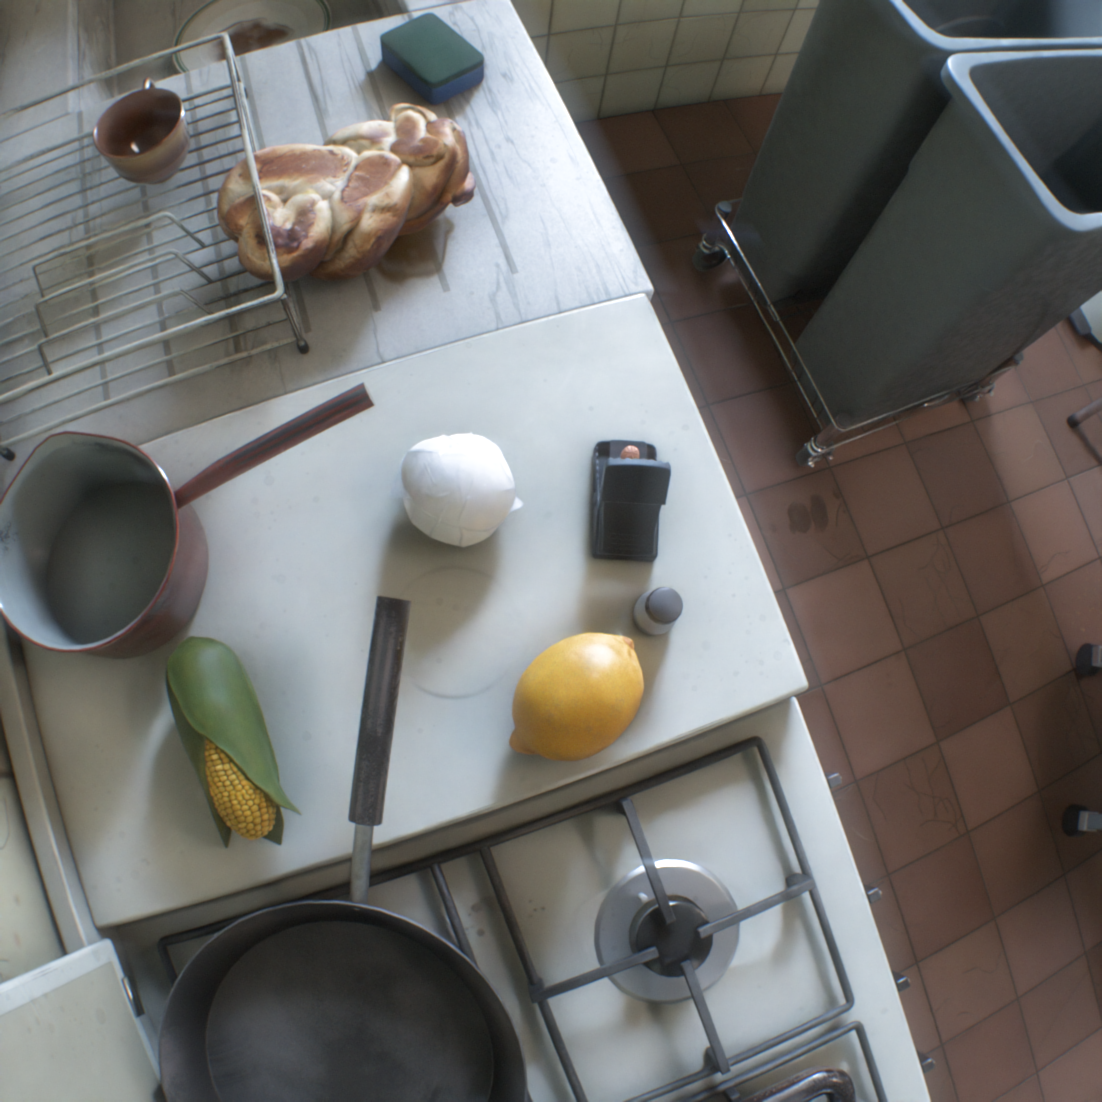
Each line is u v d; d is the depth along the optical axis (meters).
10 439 0.563
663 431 0.625
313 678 0.557
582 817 0.587
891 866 1.441
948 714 1.521
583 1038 0.548
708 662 0.587
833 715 1.499
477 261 0.662
